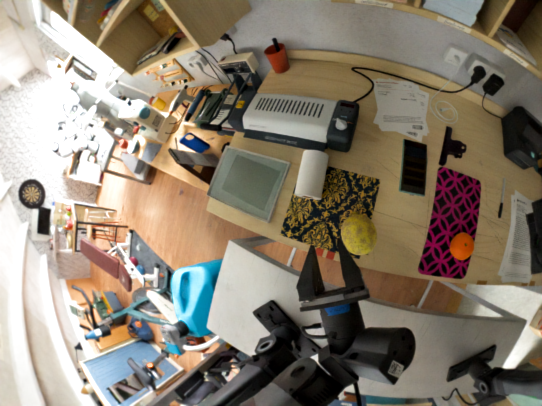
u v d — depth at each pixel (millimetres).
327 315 199
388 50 424
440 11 158
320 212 416
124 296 1315
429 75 433
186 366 1014
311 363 146
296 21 391
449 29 260
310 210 420
